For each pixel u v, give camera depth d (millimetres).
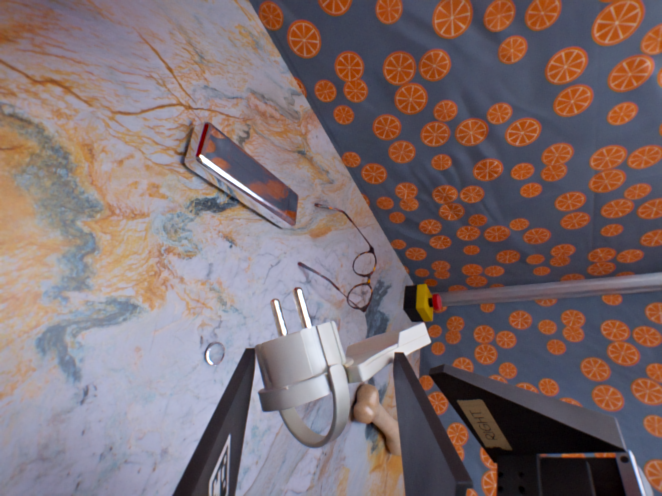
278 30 486
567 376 694
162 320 284
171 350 287
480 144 563
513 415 191
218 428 99
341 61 502
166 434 272
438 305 802
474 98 507
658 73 438
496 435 203
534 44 439
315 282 497
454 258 804
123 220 269
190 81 351
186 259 314
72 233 237
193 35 365
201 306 320
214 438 95
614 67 442
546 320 781
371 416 514
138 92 298
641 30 407
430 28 448
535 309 808
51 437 210
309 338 136
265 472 356
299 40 491
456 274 851
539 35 431
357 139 601
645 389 625
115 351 249
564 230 672
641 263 701
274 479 366
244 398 131
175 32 344
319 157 569
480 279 848
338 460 476
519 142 547
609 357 681
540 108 500
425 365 845
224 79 397
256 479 344
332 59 503
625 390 638
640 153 523
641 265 705
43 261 220
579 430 178
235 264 366
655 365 641
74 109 251
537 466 193
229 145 351
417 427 117
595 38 422
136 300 268
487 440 209
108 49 280
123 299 260
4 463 190
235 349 347
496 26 432
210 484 90
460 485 85
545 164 569
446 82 497
